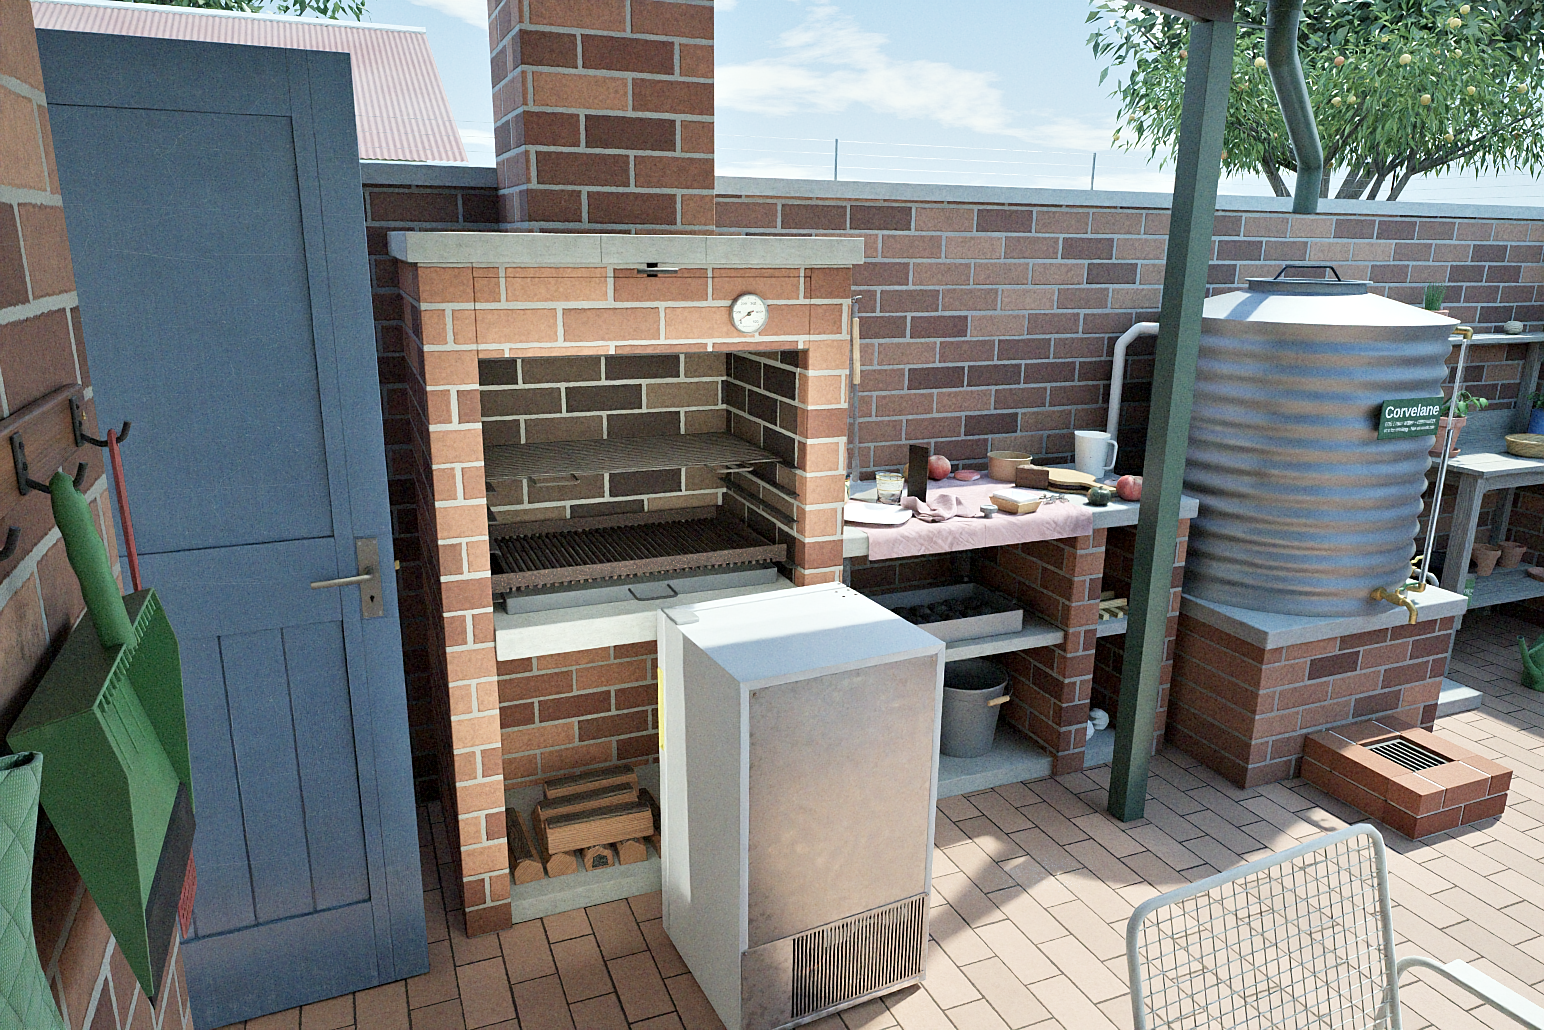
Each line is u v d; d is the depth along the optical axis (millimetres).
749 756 2034
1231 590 3352
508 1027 2273
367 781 2256
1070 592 3214
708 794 2201
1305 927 2643
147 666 860
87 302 1844
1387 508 3215
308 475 2066
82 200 1806
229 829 2169
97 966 813
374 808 2278
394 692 2234
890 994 2388
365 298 2022
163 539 1986
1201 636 3411
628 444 2861
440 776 3019
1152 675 3003
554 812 2789
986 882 2811
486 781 2469
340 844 2276
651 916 2651
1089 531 3113
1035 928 2625
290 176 1928
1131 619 2996
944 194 3313
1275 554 3258
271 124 1896
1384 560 3253
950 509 3003
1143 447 3907
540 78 2349
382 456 2106
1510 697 4014
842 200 3200
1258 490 3231
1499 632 4692
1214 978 2455
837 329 2533
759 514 2920
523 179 2424
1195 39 2592
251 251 1931
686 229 2561
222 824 2160
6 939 460
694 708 2220
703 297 2383
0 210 752
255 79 1860
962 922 2644
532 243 2190
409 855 2338
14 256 774
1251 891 2787
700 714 2192
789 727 2062
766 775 2064
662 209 2527
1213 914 2689
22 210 806
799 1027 2285
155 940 721
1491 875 2873
